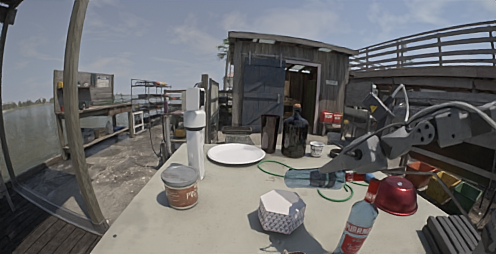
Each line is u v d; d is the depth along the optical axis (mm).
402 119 1662
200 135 451
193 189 337
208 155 625
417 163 1945
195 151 445
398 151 144
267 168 574
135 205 312
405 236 209
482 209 649
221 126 5623
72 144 771
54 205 938
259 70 4478
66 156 1948
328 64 4642
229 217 323
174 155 638
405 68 3846
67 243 650
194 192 341
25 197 756
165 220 288
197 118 425
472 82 1684
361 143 179
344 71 4722
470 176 815
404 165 2085
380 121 197
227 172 531
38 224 609
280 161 639
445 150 1105
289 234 276
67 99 712
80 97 2374
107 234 208
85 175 860
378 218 285
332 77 4731
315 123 4942
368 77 5921
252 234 278
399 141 142
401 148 140
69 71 680
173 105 6812
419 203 295
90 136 2341
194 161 452
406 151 142
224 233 276
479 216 602
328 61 4624
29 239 412
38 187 1030
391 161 2750
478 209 701
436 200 1252
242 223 307
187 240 247
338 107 4933
